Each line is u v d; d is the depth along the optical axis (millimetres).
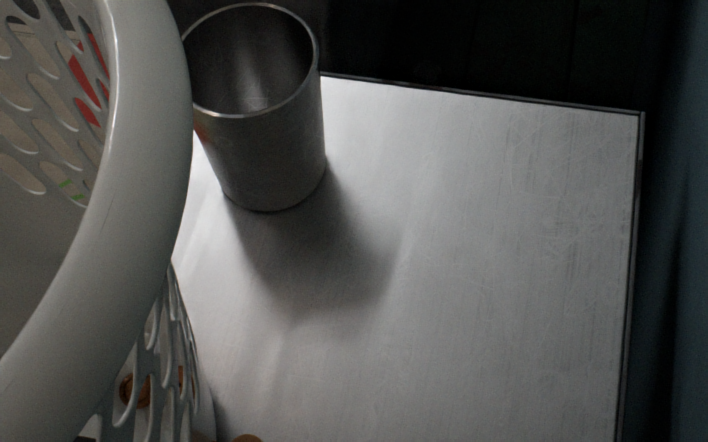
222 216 552
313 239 542
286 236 543
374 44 1128
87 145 583
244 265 532
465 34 1238
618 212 549
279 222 549
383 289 522
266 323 510
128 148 261
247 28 536
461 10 1264
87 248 241
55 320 229
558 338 502
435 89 608
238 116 479
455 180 565
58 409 222
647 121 951
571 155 574
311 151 532
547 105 597
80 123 407
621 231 541
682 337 535
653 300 701
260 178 523
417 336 505
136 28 289
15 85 612
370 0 1085
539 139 582
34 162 450
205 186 565
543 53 1216
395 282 525
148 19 295
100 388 231
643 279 793
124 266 244
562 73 1195
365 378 490
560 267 528
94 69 356
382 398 483
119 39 284
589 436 469
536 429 472
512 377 489
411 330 507
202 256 536
